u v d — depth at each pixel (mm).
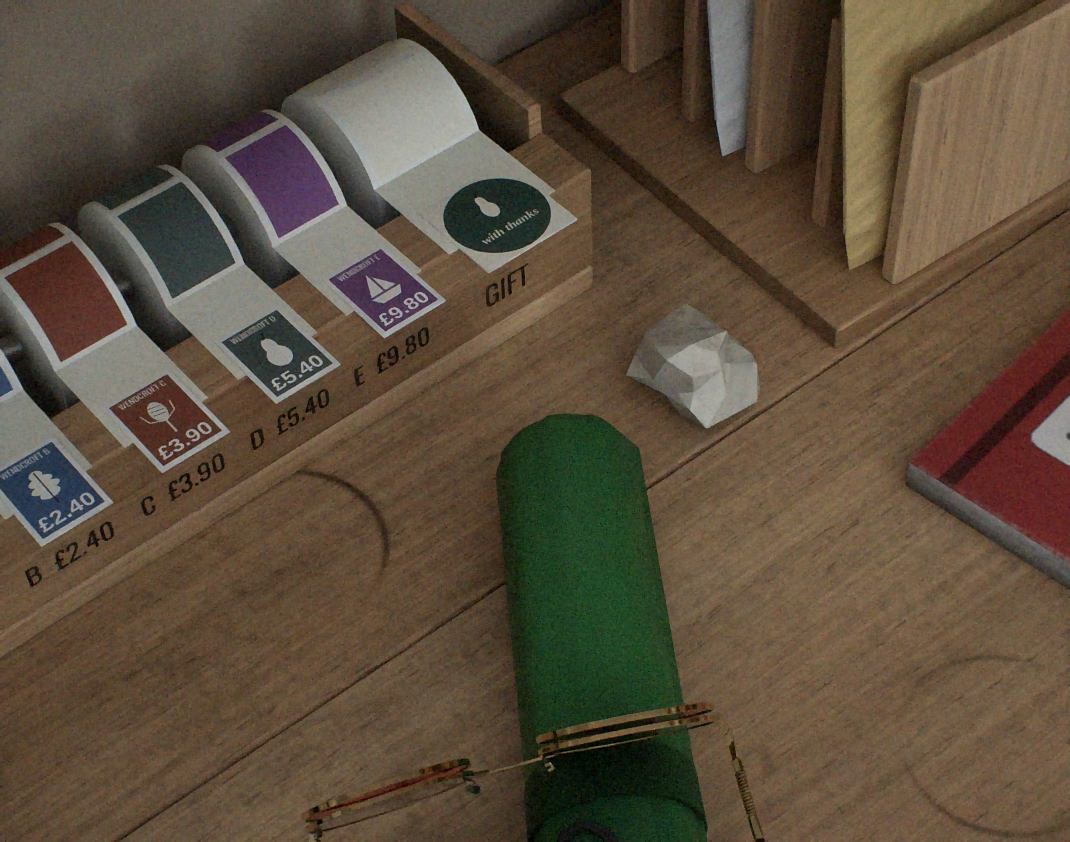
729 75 761
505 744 635
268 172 695
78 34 703
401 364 712
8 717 649
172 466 633
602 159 811
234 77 764
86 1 697
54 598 664
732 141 784
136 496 659
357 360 693
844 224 729
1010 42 683
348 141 709
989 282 759
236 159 696
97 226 693
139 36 721
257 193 692
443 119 723
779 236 762
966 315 748
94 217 691
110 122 737
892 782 622
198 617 671
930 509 690
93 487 628
